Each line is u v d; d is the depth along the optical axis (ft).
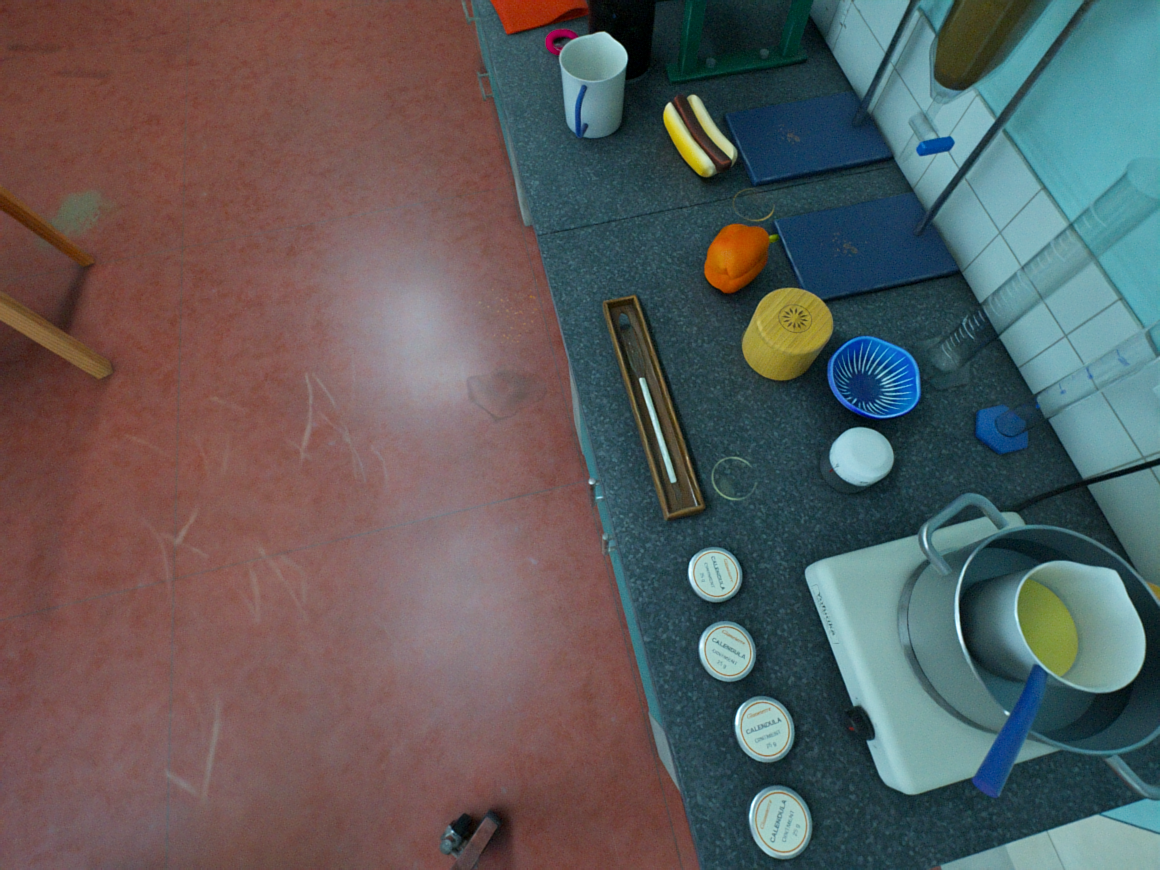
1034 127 2.061
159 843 3.966
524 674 4.376
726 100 2.912
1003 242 2.268
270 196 6.121
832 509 2.120
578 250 2.557
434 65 6.886
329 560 4.691
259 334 5.486
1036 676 1.368
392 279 5.728
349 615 4.532
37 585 4.609
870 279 2.457
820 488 2.150
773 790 1.725
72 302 5.613
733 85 2.952
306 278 5.729
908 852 1.726
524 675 4.373
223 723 4.244
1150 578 1.993
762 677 1.906
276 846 3.962
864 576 1.818
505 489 4.921
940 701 1.672
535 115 2.868
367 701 4.302
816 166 2.696
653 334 2.397
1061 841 3.988
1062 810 1.768
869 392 2.272
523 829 4.004
